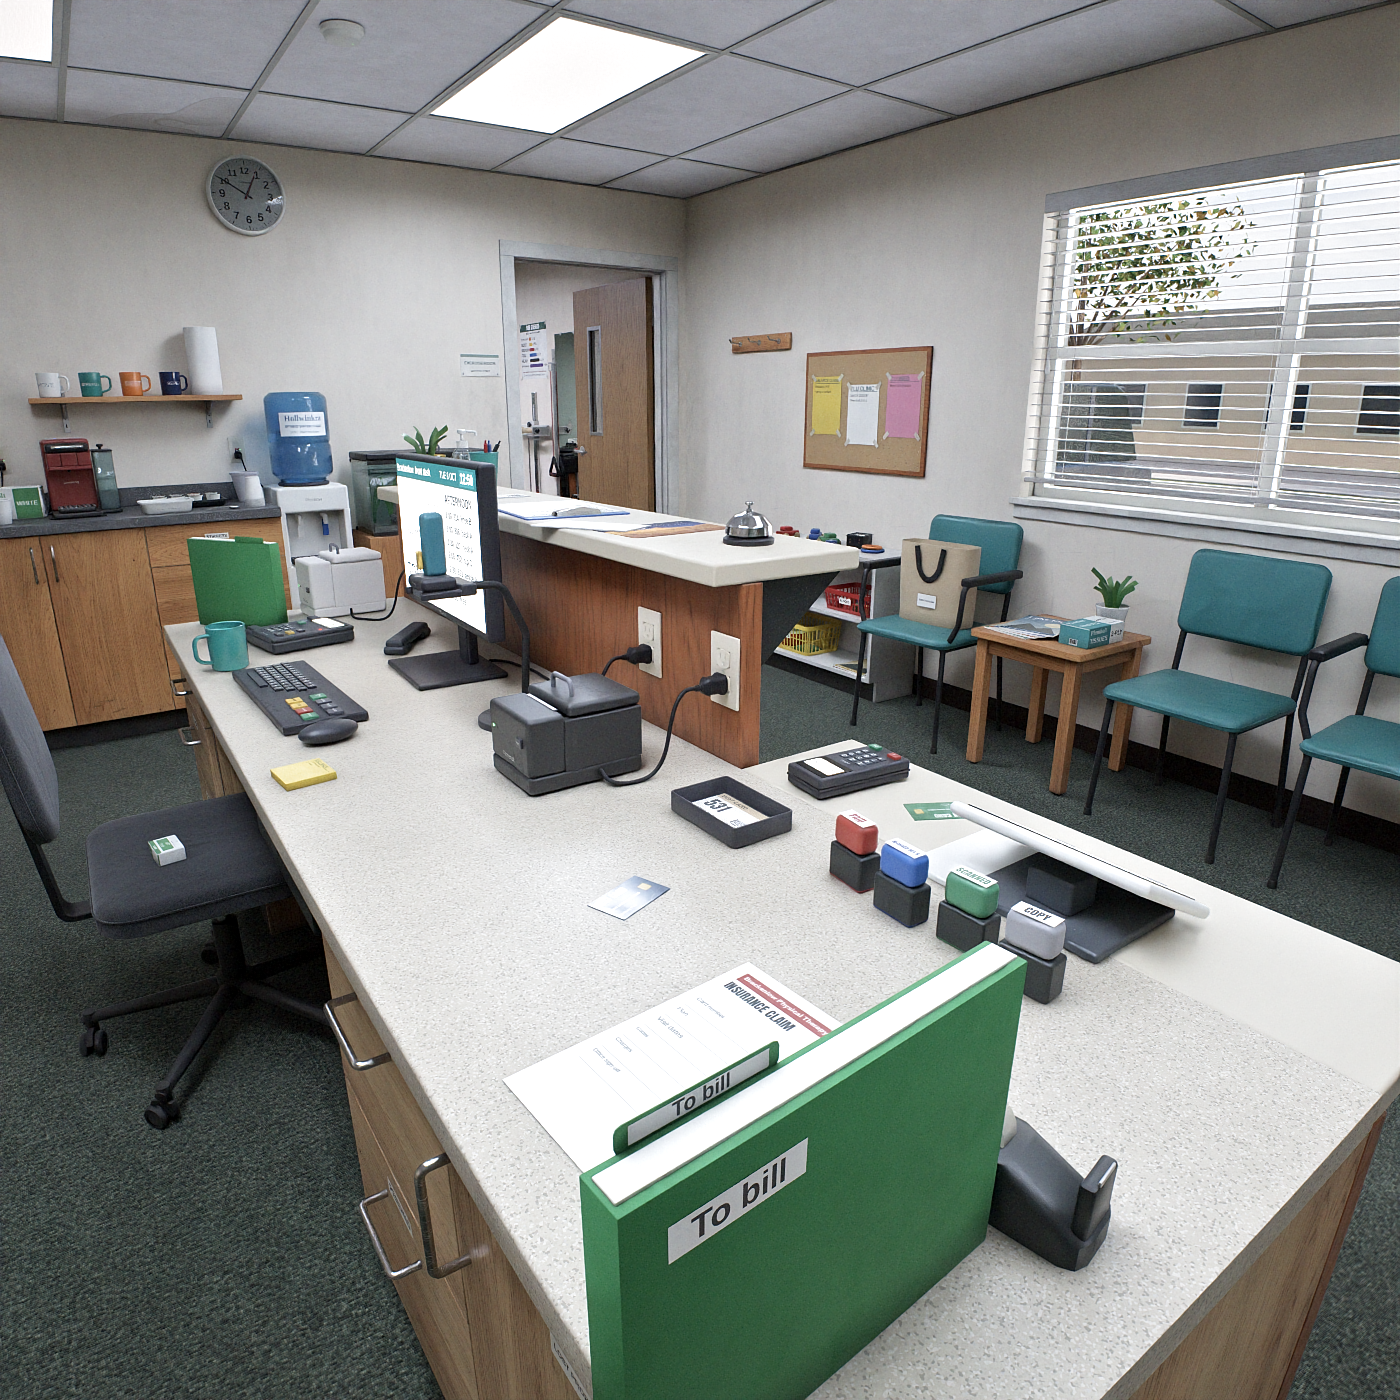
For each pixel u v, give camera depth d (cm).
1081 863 92.7
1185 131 285.7
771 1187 43.0
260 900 169.1
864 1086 46.1
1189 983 89.1
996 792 320.6
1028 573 367.1
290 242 399.6
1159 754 321.6
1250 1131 70.1
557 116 357.1
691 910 102.9
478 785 136.6
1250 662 300.9
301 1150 163.5
